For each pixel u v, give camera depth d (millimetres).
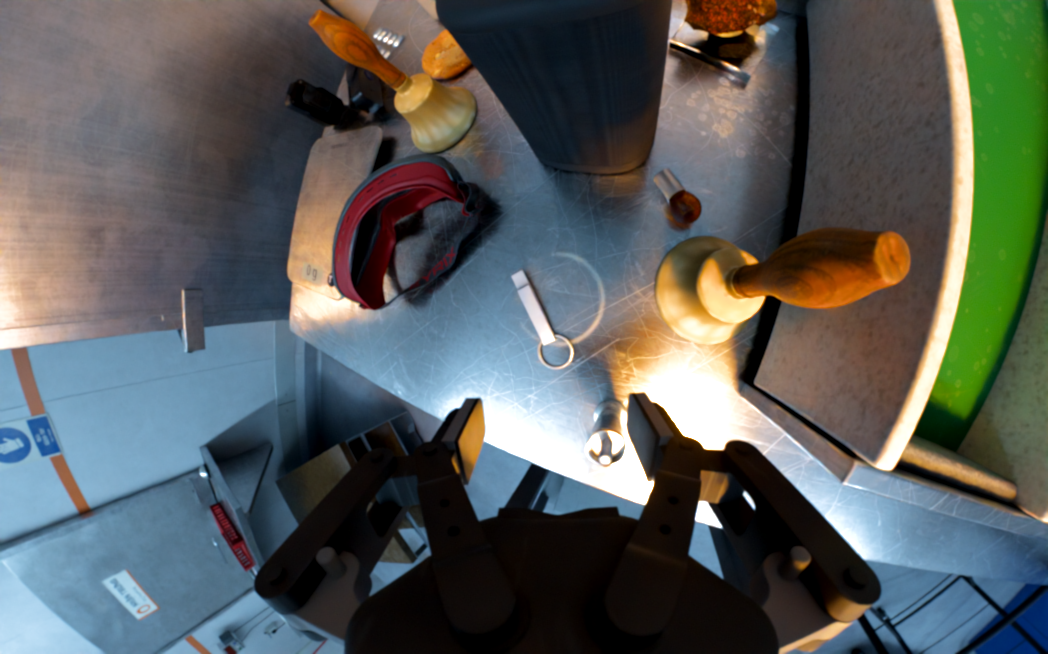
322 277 303
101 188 141
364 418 1517
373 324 300
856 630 572
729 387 183
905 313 53
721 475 69
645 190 187
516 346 240
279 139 383
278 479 1343
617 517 58
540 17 64
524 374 241
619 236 199
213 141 273
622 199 194
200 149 260
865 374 69
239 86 263
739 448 69
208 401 959
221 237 358
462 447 98
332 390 1611
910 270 51
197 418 906
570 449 235
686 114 164
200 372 903
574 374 226
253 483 1037
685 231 181
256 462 1167
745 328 174
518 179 220
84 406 399
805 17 96
